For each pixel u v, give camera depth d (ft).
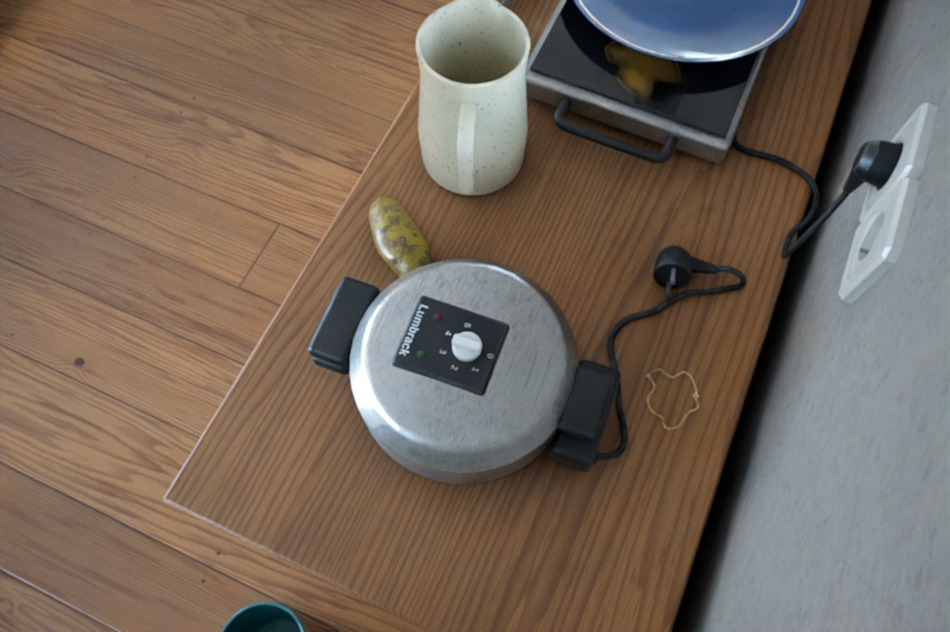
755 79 2.664
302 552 2.114
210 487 2.186
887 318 1.644
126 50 6.503
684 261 2.367
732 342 2.379
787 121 2.730
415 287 2.127
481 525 2.147
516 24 2.209
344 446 2.237
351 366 2.095
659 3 2.734
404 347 2.028
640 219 2.560
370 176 2.624
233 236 5.764
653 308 2.404
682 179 2.626
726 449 2.240
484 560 2.108
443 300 2.102
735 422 2.275
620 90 2.609
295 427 2.260
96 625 4.645
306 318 2.404
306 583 4.751
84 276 5.618
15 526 4.883
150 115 6.223
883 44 2.856
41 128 6.164
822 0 2.970
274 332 2.384
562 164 2.649
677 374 2.331
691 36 2.670
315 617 4.671
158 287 5.585
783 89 2.790
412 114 2.734
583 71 2.642
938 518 1.107
